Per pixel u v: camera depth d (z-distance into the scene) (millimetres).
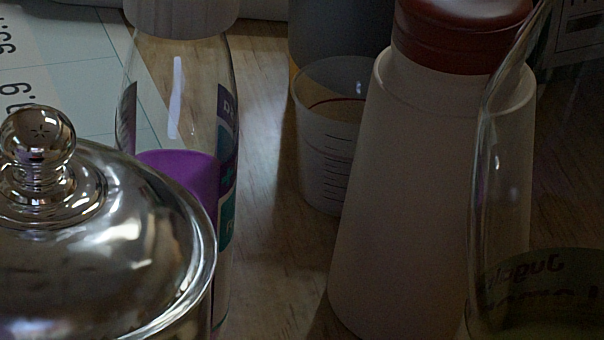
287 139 639
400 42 508
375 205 527
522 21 498
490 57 497
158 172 482
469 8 496
